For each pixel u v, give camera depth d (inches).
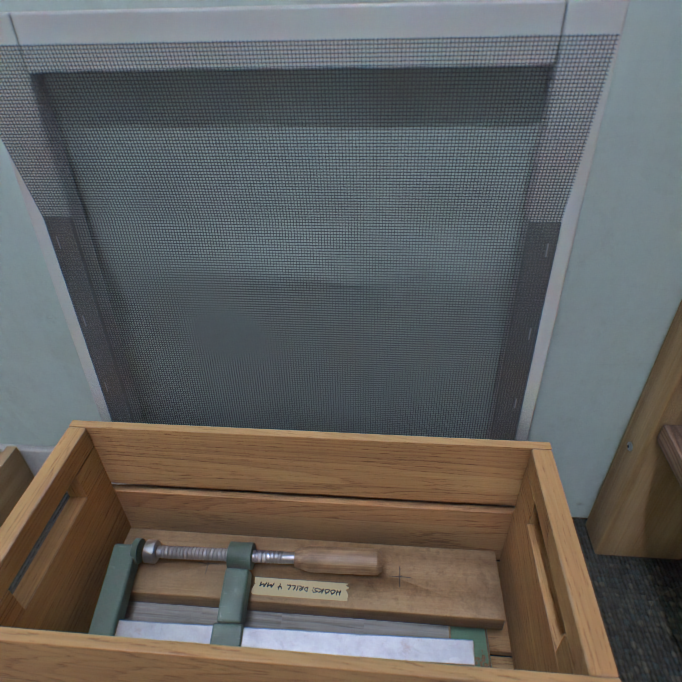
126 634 17.72
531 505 17.02
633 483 19.30
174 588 19.00
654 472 18.86
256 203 14.64
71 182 14.68
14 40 13.10
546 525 15.42
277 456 18.64
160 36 12.76
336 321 18.32
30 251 17.69
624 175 14.50
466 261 15.16
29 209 15.54
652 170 14.35
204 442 18.53
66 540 17.63
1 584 14.65
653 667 18.77
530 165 13.18
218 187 15.74
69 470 17.67
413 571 19.26
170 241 15.66
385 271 15.56
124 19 12.63
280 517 20.86
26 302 19.02
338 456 18.35
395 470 18.53
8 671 14.17
